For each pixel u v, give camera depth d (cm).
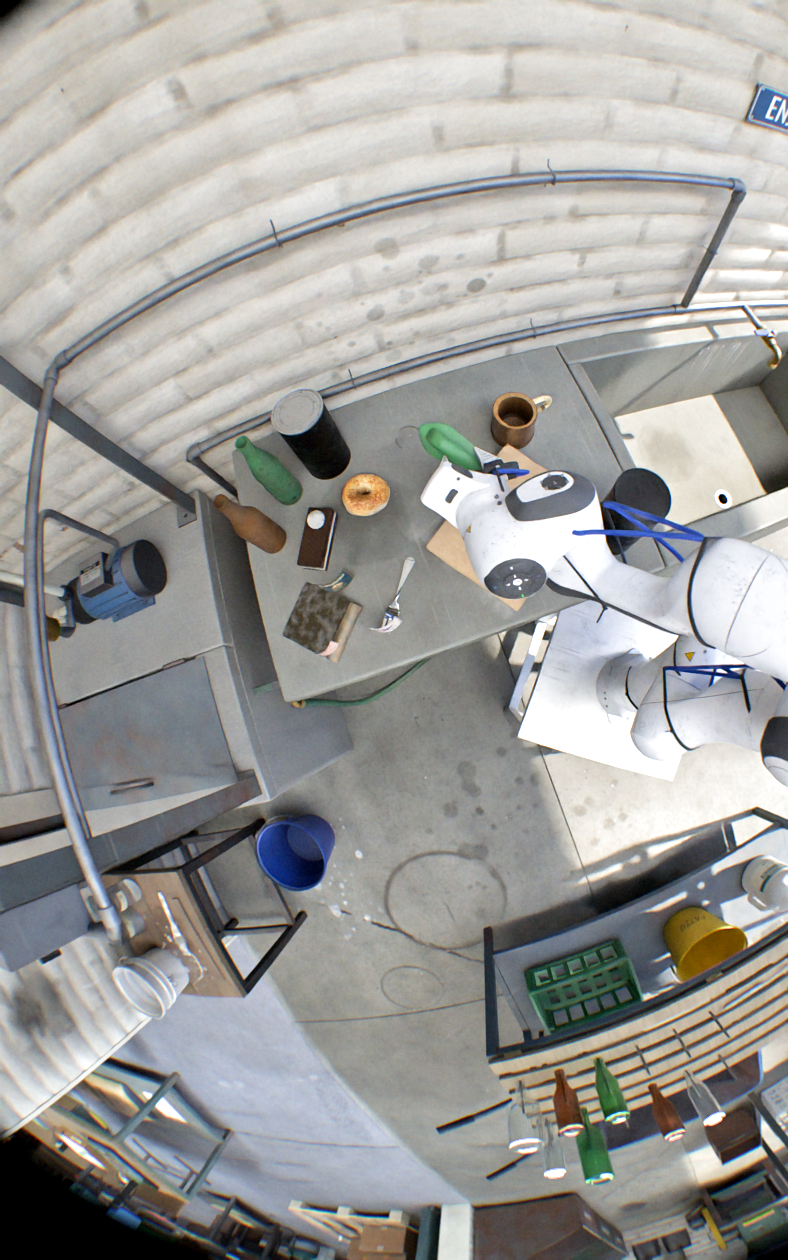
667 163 50.6
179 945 82.2
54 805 84.5
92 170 23.2
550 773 154.9
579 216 62.3
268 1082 112.2
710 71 30.0
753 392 136.6
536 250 68.4
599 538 55.2
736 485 128.4
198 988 79.8
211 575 95.9
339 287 63.6
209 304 54.8
